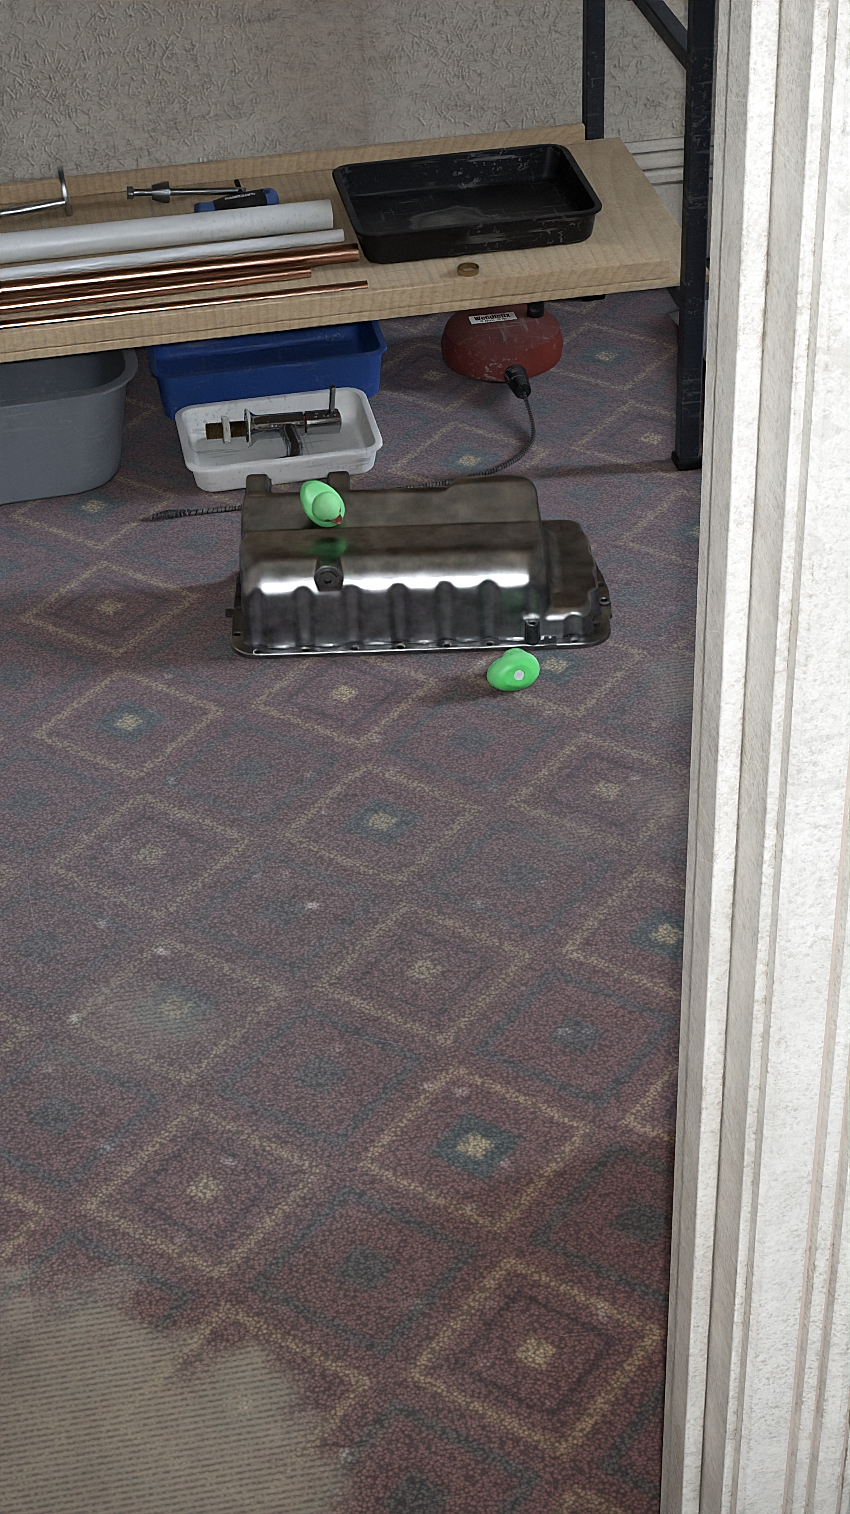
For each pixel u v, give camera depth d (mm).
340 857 2471
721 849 1266
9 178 3311
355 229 2989
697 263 2911
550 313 3434
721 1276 1438
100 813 2542
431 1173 2117
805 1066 1292
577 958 2337
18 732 2662
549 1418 1903
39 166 3309
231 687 2718
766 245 1072
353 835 2499
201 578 2902
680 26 2860
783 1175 1337
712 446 1211
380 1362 1953
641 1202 2083
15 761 2619
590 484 3051
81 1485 1865
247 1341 1974
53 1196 2109
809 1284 1392
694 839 1359
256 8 3240
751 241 1070
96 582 2902
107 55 3239
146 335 2874
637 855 2459
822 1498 1493
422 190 3173
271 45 3273
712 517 1180
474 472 3083
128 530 2996
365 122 3360
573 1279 2016
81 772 2600
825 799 1189
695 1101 1386
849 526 1100
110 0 3198
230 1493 1855
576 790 2548
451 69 3339
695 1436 1541
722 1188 1405
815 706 1155
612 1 3326
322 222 3080
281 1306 2002
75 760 2618
